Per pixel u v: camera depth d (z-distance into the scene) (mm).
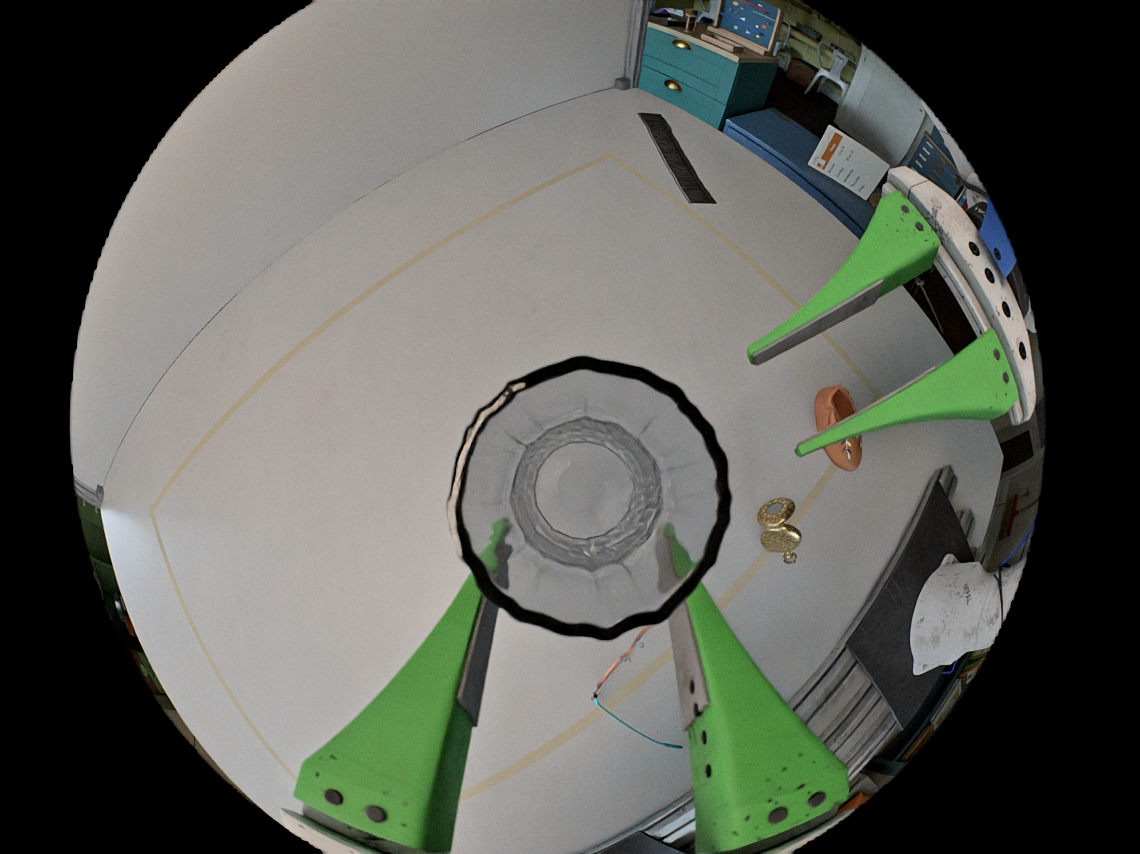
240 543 398
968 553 343
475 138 627
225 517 407
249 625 364
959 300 95
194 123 204
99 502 373
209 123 236
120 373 365
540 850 280
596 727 347
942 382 92
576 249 532
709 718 66
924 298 1366
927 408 96
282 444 440
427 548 407
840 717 321
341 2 200
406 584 394
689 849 259
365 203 573
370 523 414
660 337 488
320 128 409
